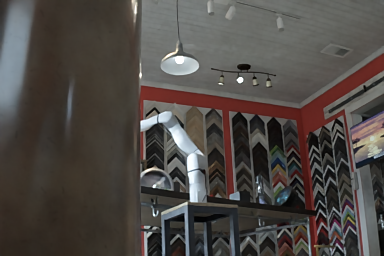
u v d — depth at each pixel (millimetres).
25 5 223
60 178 209
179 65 3795
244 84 5847
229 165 5695
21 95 207
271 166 5902
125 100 266
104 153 236
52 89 219
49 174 205
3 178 191
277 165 5942
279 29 4301
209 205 2491
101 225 222
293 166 6049
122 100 262
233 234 2508
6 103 203
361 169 5209
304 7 4292
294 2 4220
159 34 4668
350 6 4270
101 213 224
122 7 280
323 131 5871
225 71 5321
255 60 5263
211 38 4782
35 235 192
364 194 5103
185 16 4382
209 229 2781
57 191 206
